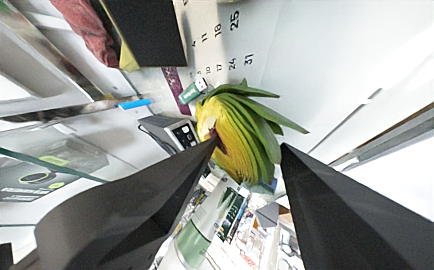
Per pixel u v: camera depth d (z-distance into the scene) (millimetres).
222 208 176
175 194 51
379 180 155
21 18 131
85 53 189
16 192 145
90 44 129
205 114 83
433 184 123
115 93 241
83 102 208
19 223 202
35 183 155
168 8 63
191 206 711
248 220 5236
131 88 260
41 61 160
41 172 154
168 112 229
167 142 213
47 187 168
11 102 154
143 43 64
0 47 136
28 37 139
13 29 130
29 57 153
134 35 59
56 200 231
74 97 197
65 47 171
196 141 194
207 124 84
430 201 136
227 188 204
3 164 133
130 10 54
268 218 1728
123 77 241
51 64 159
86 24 113
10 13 126
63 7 101
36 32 141
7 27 135
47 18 148
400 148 119
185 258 129
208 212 171
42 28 152
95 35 127
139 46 63
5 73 143
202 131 102
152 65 73
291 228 2967
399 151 121
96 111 210
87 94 197
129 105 194
